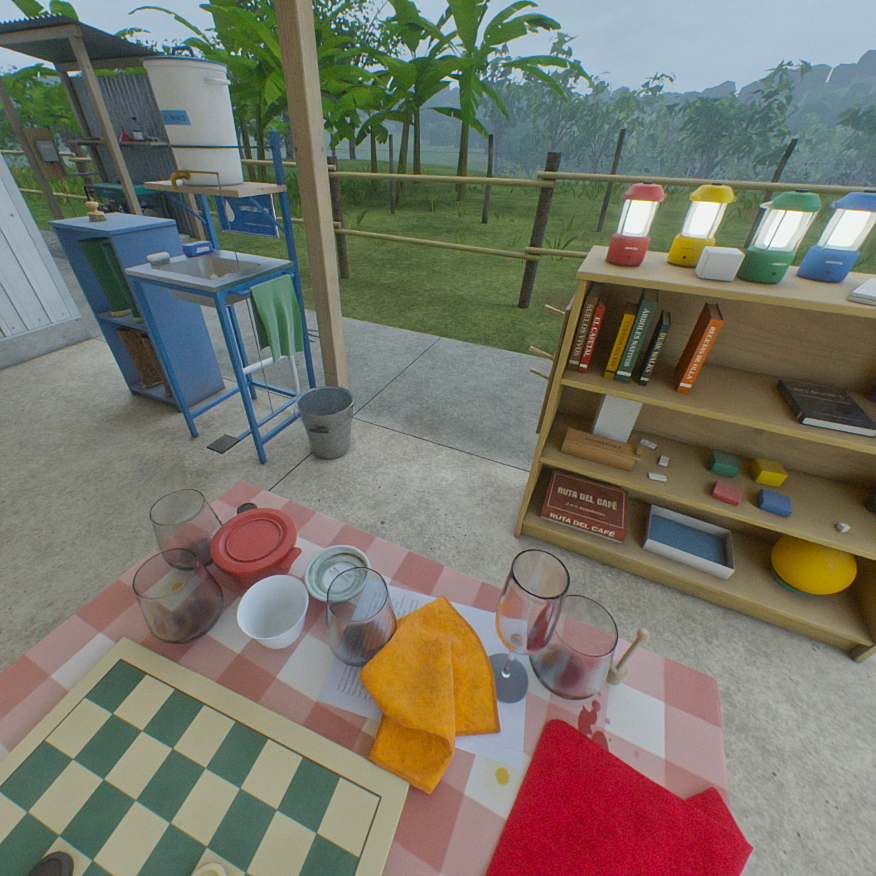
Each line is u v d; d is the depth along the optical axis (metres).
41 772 0.405
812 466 1.302
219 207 1.795
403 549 0.646
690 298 1.206
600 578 1.472
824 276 0.941
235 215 1.780
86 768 0.408
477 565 1.509
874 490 1.176
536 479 1.617
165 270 1.679
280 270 1.705
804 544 1.260
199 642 0.523
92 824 0.375
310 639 0.528
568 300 4.117
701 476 1.296
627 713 0.465
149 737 0.430
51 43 3.822
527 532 1.616
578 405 1.546
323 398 2.020
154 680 0.475
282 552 0.558
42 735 0.430
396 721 0.428
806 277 0.967
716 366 1.260
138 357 2.276
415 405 2.403
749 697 1.163
